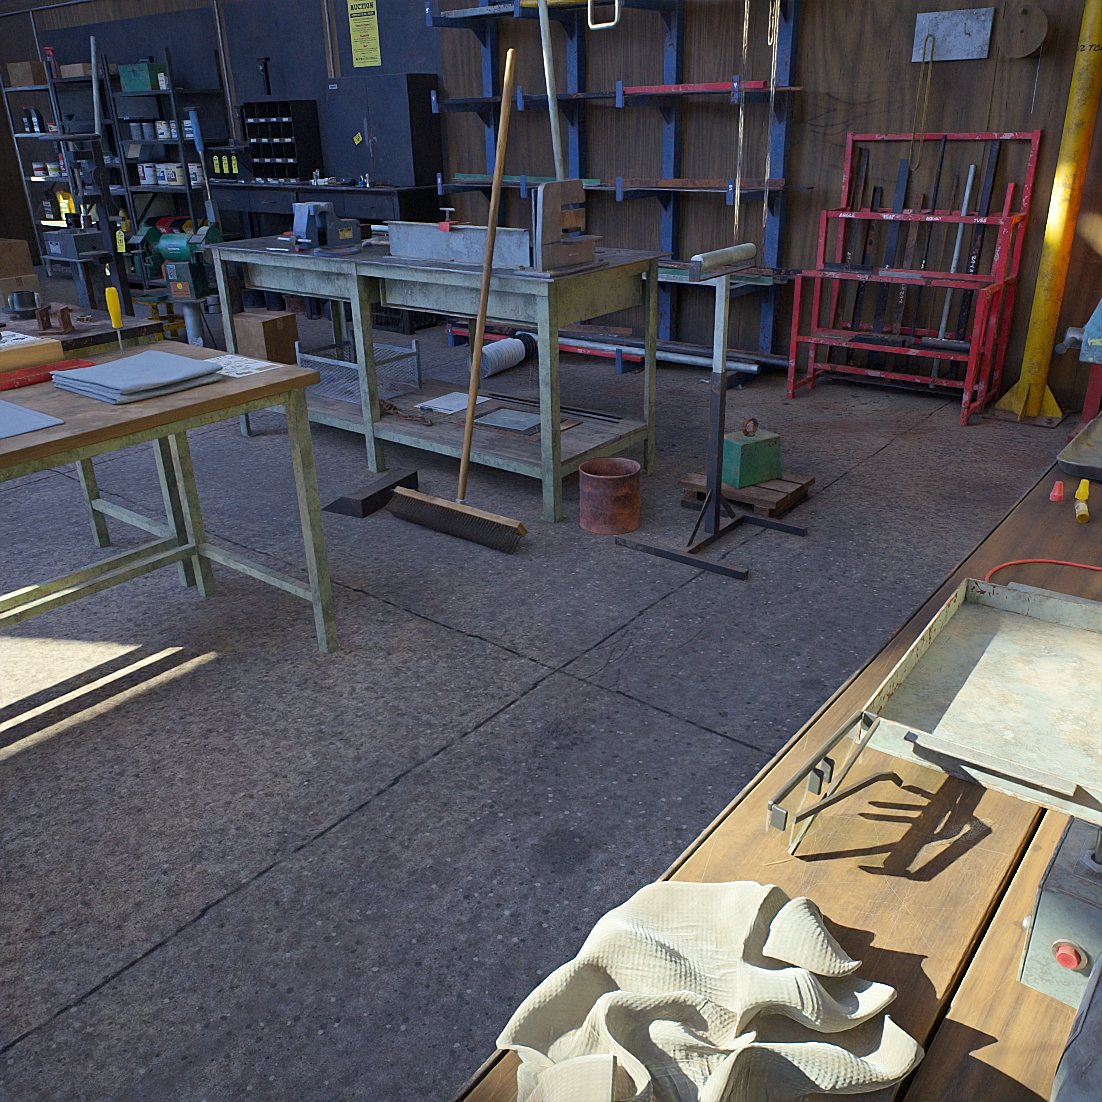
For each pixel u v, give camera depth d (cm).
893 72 464.6
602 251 373.6
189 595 310.3
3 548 349.0
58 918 185.2
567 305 342.7
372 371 396.8
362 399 401.7
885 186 484.3
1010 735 79.2
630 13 538.1
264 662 270.7
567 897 186.6
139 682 262.7
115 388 219.6
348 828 206.4
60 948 178.4
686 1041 52.3
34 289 779.5
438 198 671.1
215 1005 166.0
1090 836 51.2
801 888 64.9
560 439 347.4
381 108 638.8
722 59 514.4
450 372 570.4
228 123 784.6
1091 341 174.3
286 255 398.2
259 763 228.2
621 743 231.6
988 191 449.9
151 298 582.1
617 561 325.1
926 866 66.5
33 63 873.7
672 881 64.3
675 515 360.6
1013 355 473.3
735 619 286.1
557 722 240.3
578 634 280.4
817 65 485.3
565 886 189.3
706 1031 53.8
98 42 859.2
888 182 482.7
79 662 273.4
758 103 510.2
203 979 171.1
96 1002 167.2
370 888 190.2
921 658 90.5
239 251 421.4
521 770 223.1
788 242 525.3
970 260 460.4
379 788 218.5
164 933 181.0
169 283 585.2
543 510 357.7
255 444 453.4
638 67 545.8
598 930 60.3
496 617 291.2
